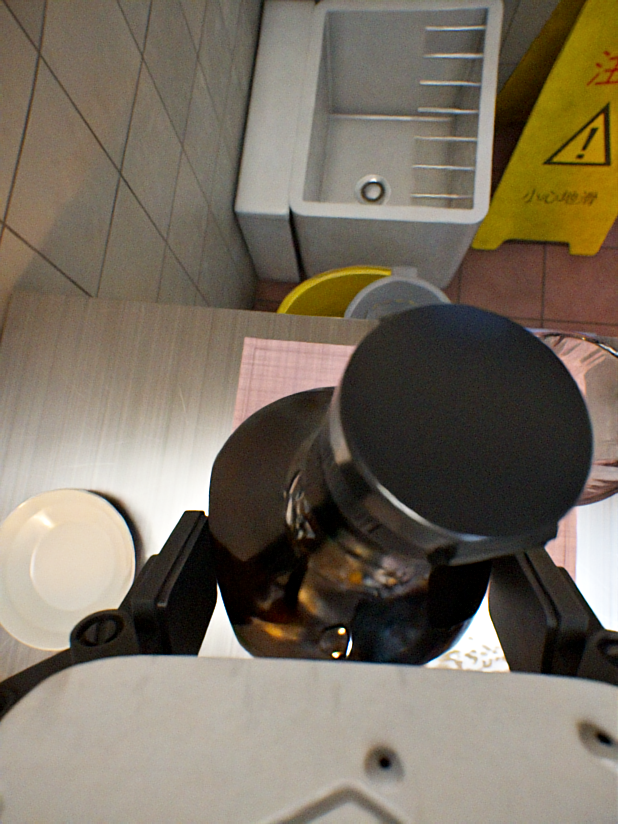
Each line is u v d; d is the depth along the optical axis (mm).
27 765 63
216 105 881
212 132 874
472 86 1053
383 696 69
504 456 68
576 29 865
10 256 411
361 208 1008
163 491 369
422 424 68
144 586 112
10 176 403
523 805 56
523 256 1291
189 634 126
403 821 55
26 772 63
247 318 388
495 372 73
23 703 72
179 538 129
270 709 68
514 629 121
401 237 1060
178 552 124
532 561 116
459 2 1074
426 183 1321
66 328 400
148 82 621
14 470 382
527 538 64
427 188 1318
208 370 383
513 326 76
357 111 1363
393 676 72
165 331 392
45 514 362
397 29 1127
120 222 584
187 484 368
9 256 410
